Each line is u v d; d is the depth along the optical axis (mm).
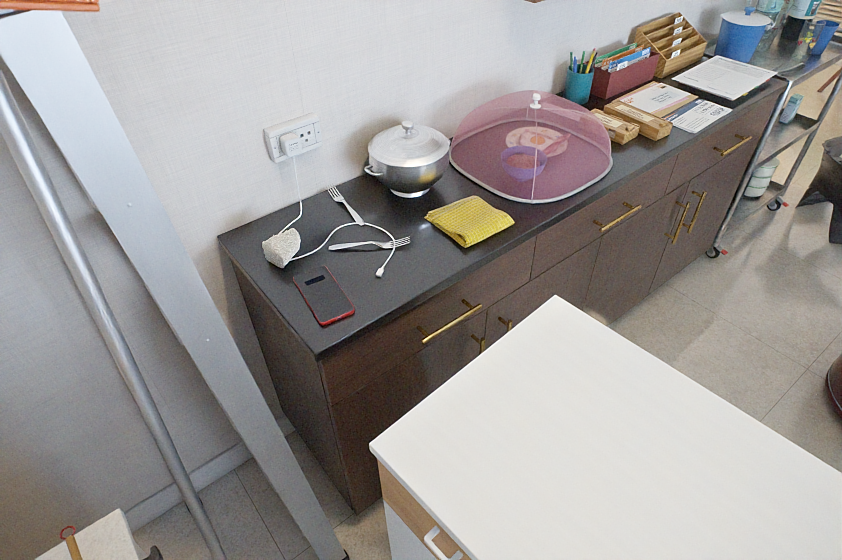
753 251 2442
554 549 678
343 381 1089
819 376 1931
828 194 2451
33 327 1079
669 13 1925
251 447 990
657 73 1817
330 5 1114
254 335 1475
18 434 1183
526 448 780
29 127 897
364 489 1407
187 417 1479
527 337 935
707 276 2326
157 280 698
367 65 1247
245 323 1431
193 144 1087
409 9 1238
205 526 1060
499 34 1457
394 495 842
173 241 684
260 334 1409
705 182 1802
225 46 1026
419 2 1245
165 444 883
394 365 1178
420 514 785
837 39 2167
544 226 1247
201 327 780
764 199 2542
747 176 2102
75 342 1153
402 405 1297
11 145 547
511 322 1333
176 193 1119
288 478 1116
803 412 1824
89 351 1185
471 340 1344
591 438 790
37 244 1001
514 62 1553
